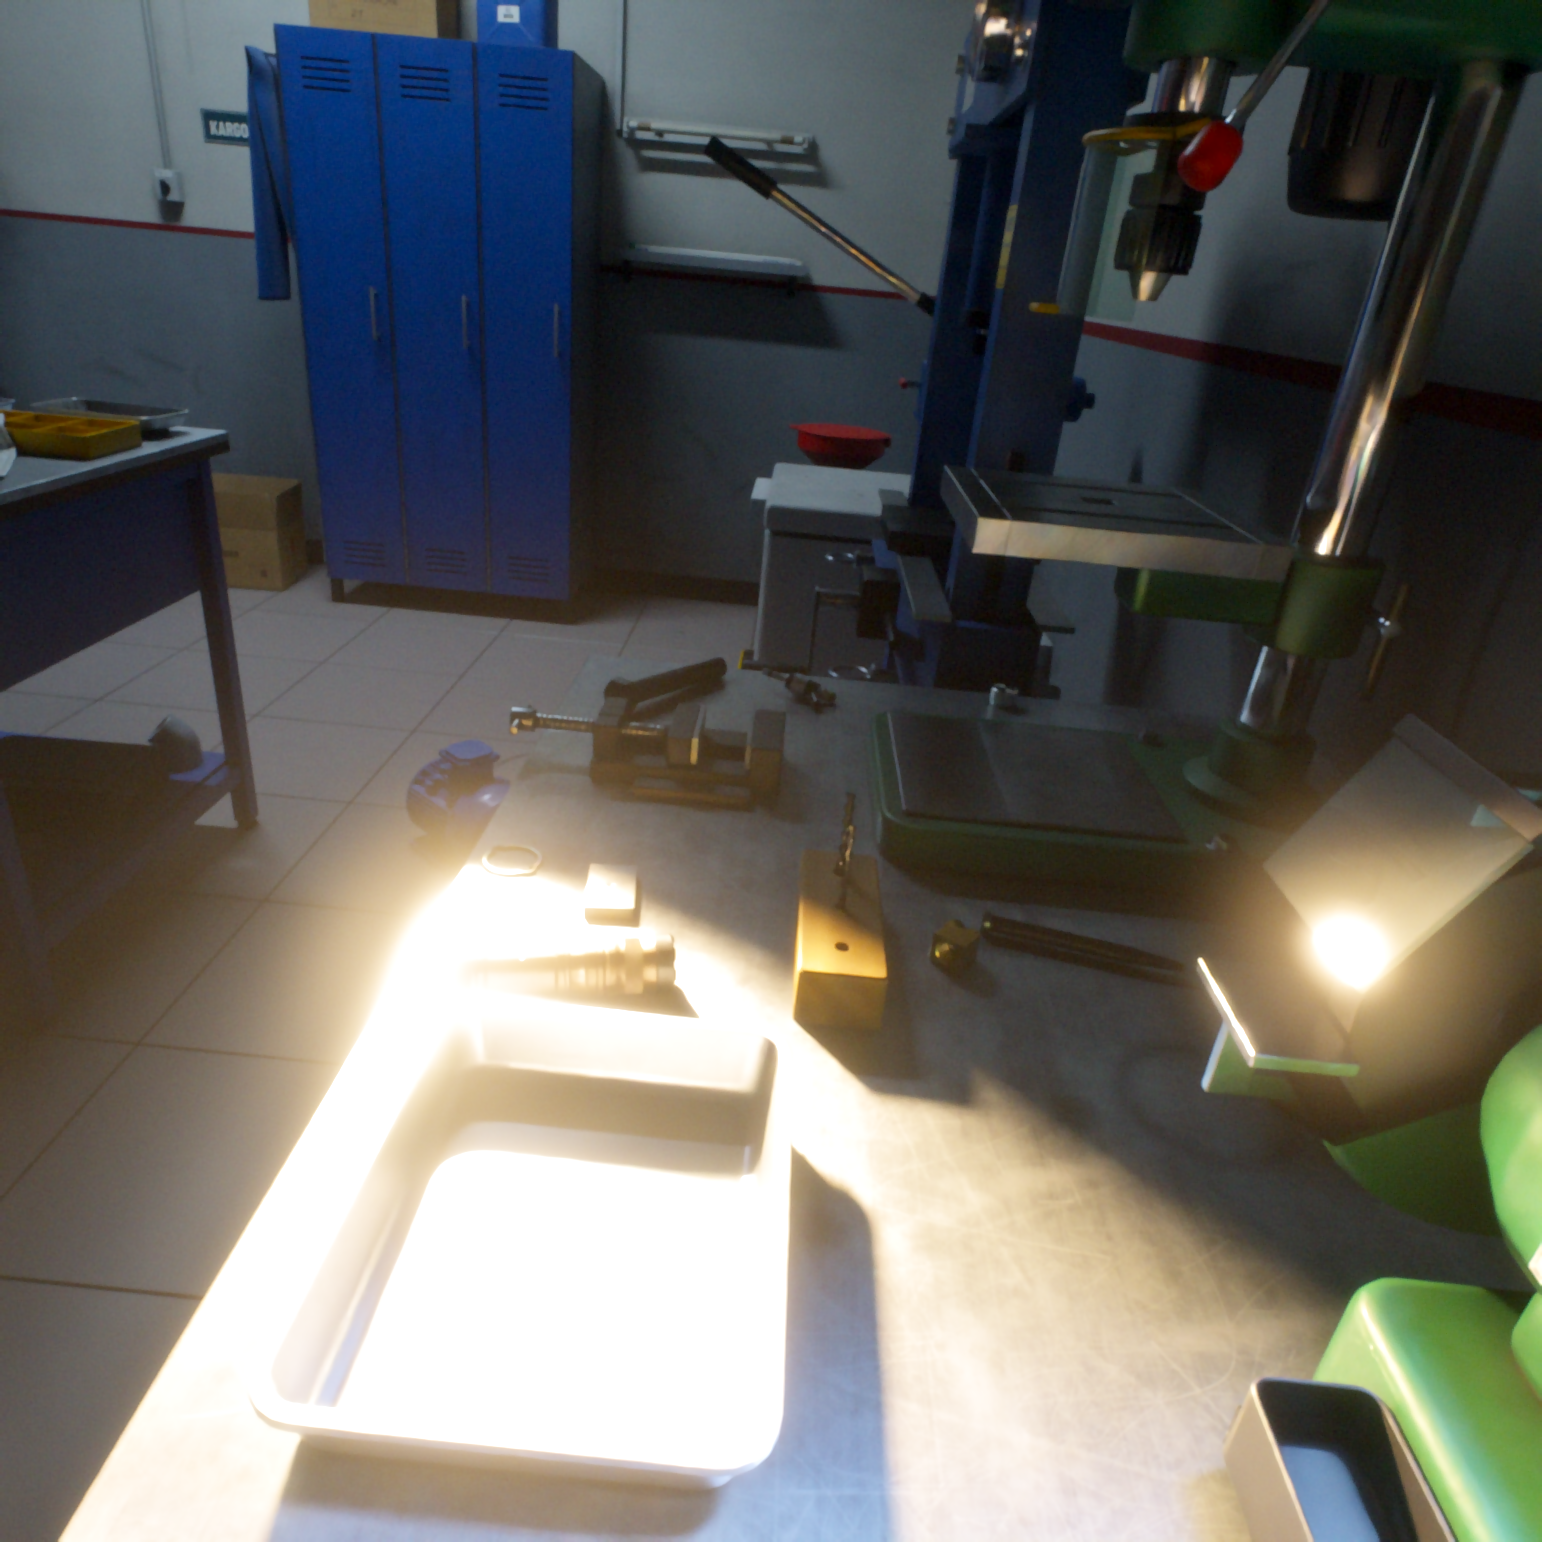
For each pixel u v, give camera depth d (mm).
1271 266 1210
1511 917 370
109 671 3193
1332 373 1045
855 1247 439
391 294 3463
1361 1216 478
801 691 991
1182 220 624
